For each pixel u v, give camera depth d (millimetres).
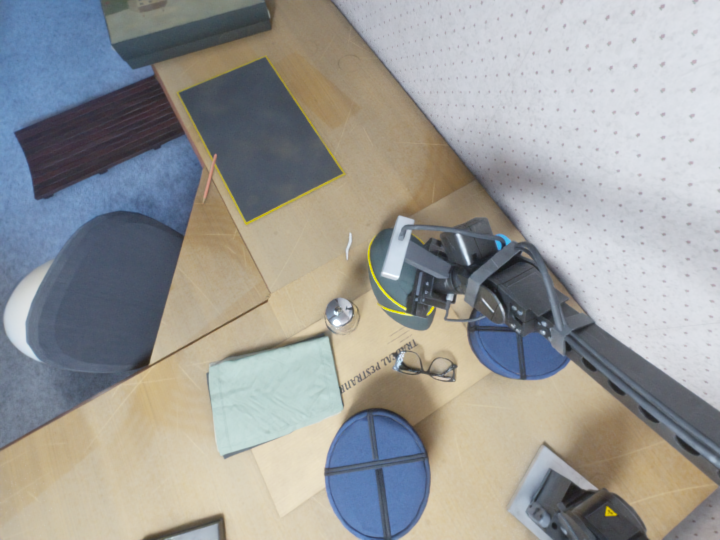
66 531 570
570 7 437
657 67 386
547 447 620
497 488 597
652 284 537
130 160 1664
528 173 659
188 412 634
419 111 881
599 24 417
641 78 406
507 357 570
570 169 565
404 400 641
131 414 632
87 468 602
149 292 734
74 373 1327
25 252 1496
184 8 890
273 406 624
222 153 827
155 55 910
